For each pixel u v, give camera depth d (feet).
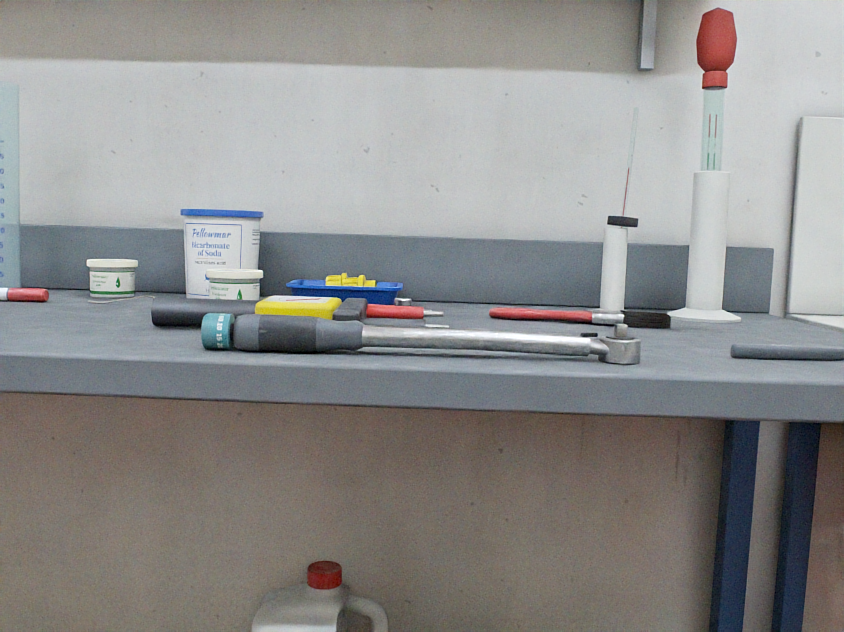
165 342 2.450
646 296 4.104
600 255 4.089
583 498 4.297
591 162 4.126
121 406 4.310
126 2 4.104
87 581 4.411
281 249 4.126
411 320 2.562
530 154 4.130
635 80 4.081
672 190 4.130
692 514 4.292
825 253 4.070
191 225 3.703
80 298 3.731
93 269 3.794
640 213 4.145
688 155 4.111
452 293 4.126
